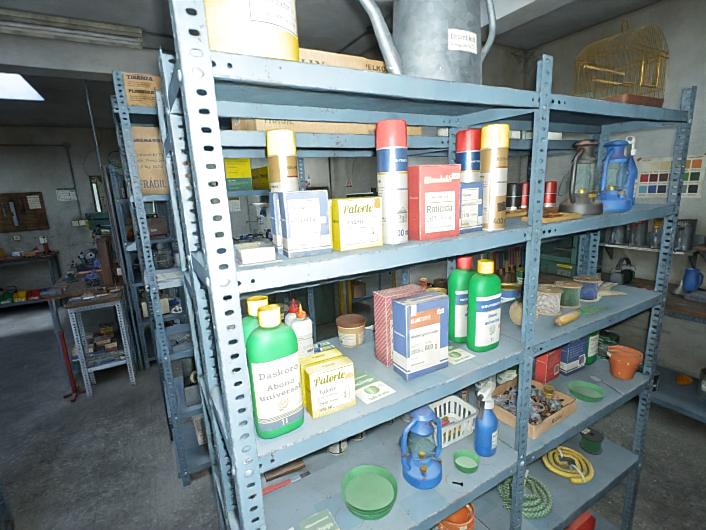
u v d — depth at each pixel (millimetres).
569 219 1042
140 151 1847
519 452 1068
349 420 737
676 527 1788
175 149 727
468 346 1013
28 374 3686
